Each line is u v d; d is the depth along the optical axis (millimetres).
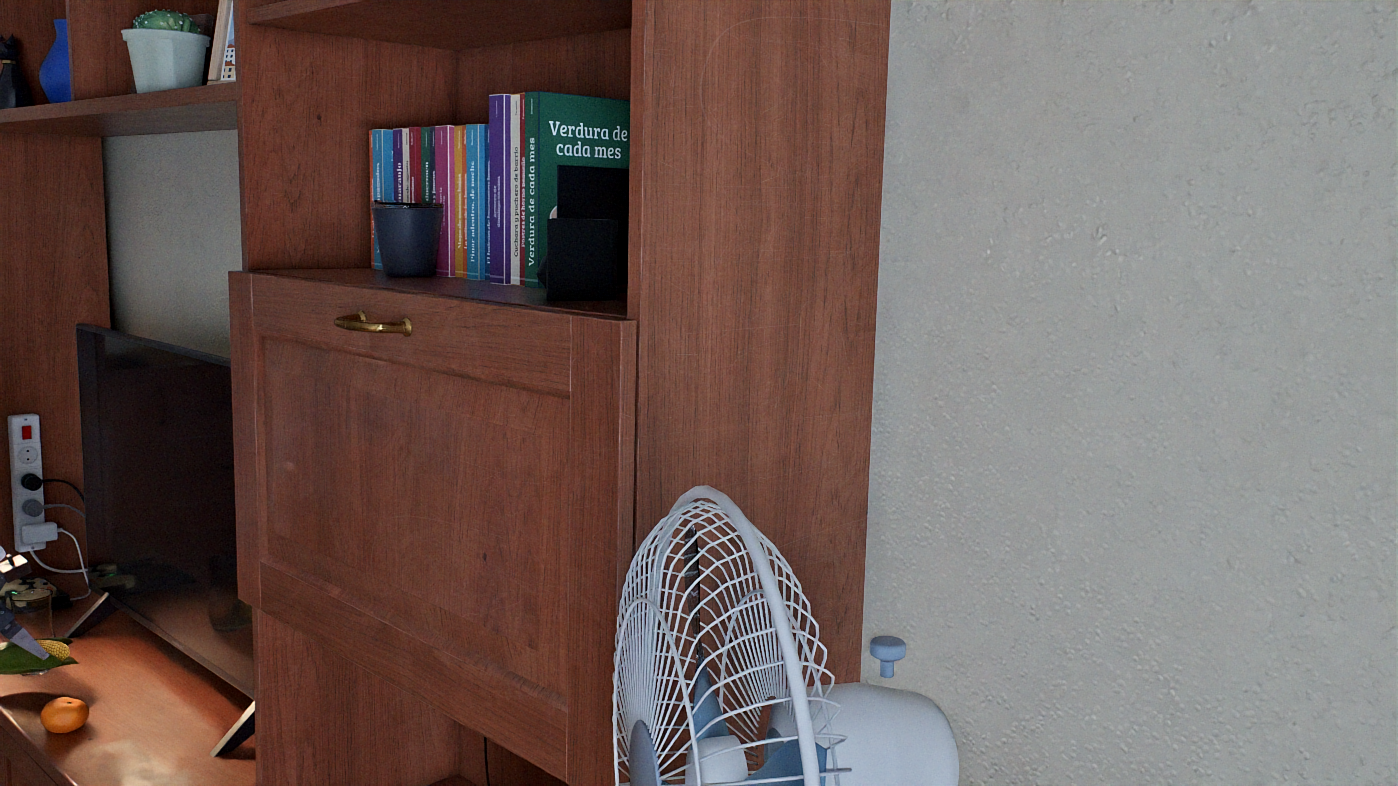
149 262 2845
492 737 1250
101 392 2485
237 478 1645
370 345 1362
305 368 1485
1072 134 1163
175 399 2213
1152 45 1101
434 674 1322
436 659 1316
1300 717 1059
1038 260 1200
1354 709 1027
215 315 2609
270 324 1536
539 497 1159
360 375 1393
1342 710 1034
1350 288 1001
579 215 1427
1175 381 1111
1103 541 1175
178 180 2686
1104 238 1149
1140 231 1123
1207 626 1110
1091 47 1143
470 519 1248
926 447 1314
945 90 1260
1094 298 1161
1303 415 1035
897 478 1346
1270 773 1081
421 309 1279
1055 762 1234
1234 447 1079
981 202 1240
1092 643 1193
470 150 1514
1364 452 1004
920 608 1338
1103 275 1153
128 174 2890
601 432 1082
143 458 2350
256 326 1565
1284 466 1050
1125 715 1175
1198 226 1085
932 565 1322
